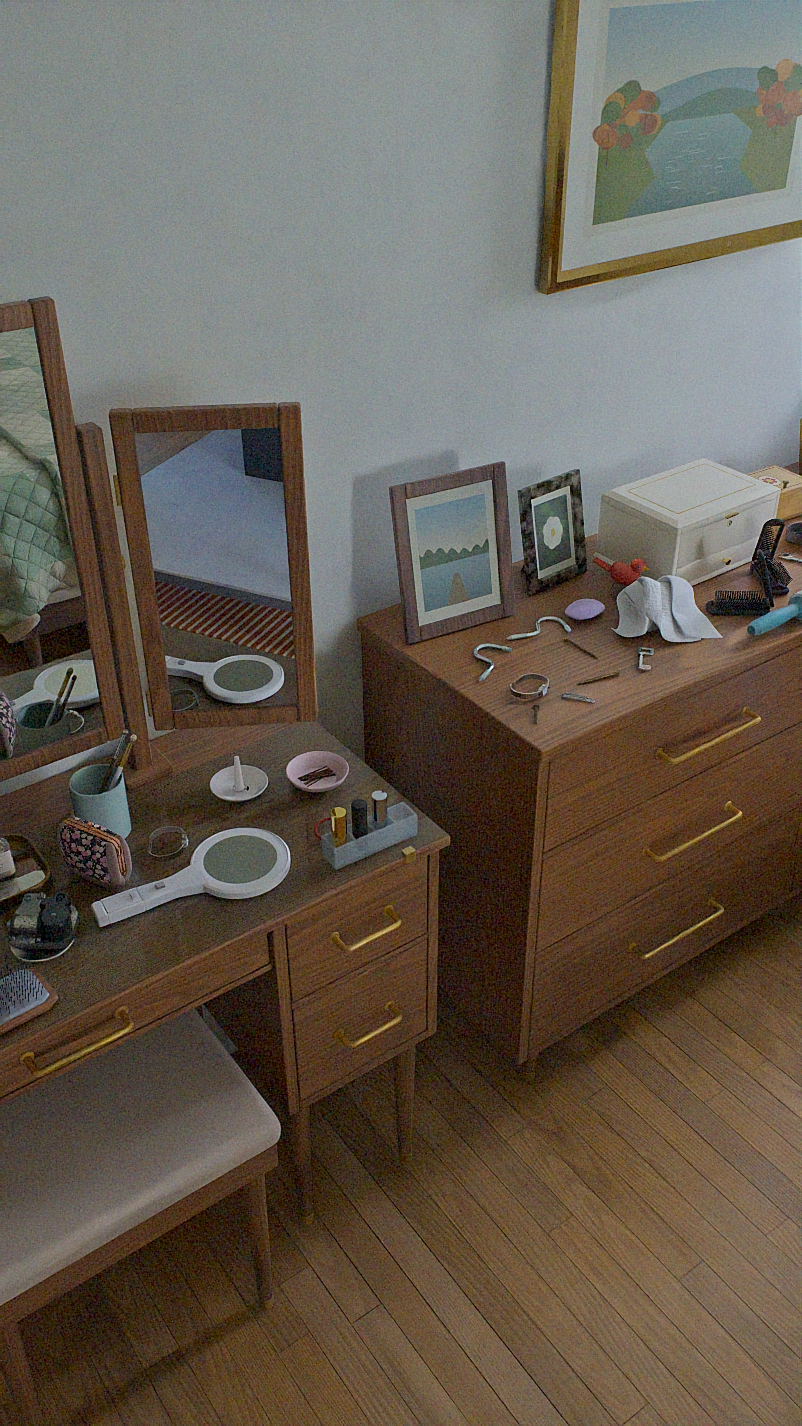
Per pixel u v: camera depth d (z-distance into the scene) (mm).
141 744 1765
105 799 1617
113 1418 1759
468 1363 1820
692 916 2223
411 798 2087
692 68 1887
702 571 2100
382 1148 2127
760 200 2108
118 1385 1797
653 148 1914
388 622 2005
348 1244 1978
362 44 1574
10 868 1597
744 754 2065
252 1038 1807
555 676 1865
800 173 2137
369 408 1843
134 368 1590
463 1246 1974
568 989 2076
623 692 1827
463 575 1956
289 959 1623
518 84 1739
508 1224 2006
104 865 1555
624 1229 1998
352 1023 1773
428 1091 2227
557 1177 2078
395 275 1762
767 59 1970
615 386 2135
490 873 1951
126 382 1593
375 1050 1839
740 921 2353
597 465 2200
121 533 1690
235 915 1556
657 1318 1876
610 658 1908
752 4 1900
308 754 1805
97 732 1713
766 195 2112
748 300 2238
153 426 1504
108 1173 1573
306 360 1739
